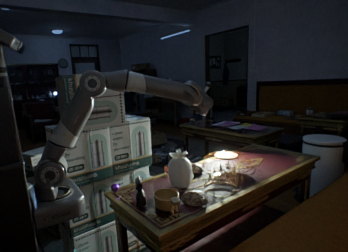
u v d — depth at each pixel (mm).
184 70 6555
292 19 4212
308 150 2092
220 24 5410
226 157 1493
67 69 8158
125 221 1203
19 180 833
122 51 9062
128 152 1488
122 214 1186
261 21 4656
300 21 4117
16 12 5090
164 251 969
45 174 926
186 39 6319
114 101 1308
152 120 6317
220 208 1086
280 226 1167
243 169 1420
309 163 1546
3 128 802
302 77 4226
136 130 1498
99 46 8692
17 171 826
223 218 1165
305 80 4113
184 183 1264
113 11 4776
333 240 1044
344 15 3630
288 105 4382
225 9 5250
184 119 5828
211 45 8361
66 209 930
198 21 5904
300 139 2745
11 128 813
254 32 4789
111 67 9053
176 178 1267
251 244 1055
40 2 4042
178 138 4882
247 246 1044
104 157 1397
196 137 2925
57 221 919
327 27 3823
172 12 5570
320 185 2057
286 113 4106
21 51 1062
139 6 5081
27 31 6842
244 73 8234
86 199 1404
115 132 1423
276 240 1069
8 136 812
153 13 5292
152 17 5290
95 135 1349
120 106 1327
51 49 7811
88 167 1348
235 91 8629
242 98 8408
